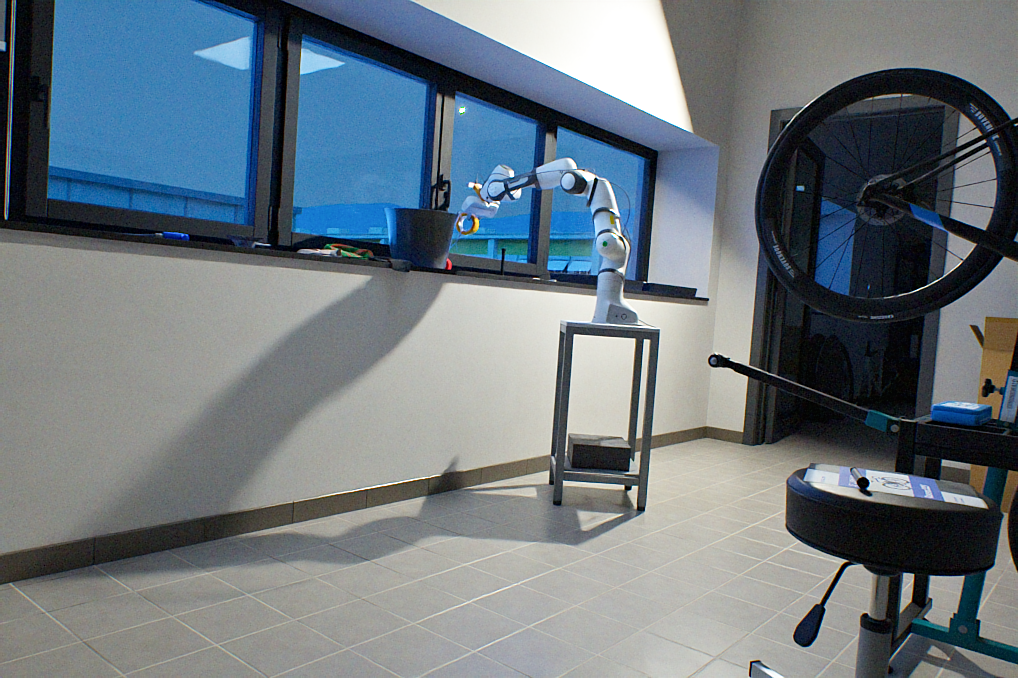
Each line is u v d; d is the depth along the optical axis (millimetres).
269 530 2591
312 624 1890
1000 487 1867
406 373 3047
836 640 2014
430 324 3125
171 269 2281
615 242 3189
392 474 3036
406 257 3184
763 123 4970
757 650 1920
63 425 2089
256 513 2565
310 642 1794
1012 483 3590
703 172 5073
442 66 3666
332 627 1882
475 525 2814
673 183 5212
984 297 4183
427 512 2939
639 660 1820
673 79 4465
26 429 2020
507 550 2556
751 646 1941
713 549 2725
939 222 1919
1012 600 2414
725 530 2978
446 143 3688
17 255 1969
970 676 1858
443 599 2104
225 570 2204
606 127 4708
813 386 6300
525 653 1815
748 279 5029
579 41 3734
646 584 2329
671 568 2491
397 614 1985
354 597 2075
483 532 2736
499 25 3286
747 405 5017
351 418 2853
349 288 2794
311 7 3040
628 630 1986
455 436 3298
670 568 2490
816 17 4760
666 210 5245
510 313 3510
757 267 4979
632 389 3503
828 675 1811
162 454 2309
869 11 4564
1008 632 2151
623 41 4029
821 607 1262
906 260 9021
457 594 2147
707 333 5103
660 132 4739
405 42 3383
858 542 1203
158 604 1944
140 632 1784
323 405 2750
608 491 3480
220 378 2433
